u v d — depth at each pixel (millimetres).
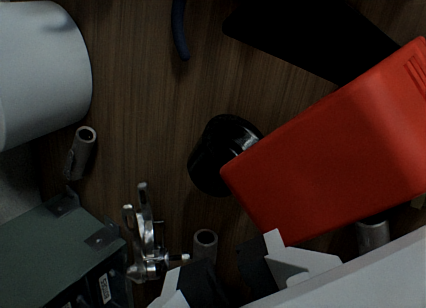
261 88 273
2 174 467
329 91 251
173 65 301
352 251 297
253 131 284
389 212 268
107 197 435
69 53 325
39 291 353
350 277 60
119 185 410
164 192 374
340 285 59
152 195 386
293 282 78
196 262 105
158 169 364
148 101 332
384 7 213
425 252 60
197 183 269
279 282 96
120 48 322
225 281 390
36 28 299
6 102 274
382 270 59
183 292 93
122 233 453
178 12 267
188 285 93
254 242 106
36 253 392
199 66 290
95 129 390
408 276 55
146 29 299
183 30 277
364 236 255
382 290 54
